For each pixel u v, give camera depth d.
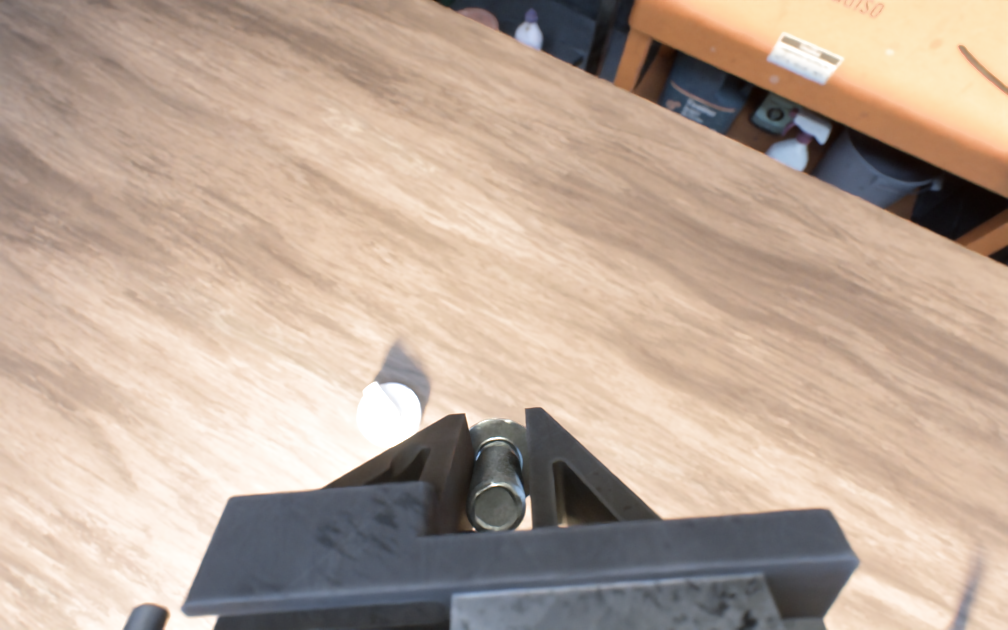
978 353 0.499
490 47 0.601
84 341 0.446
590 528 0.072
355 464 0.424
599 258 0.509
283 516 0.078
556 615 0.066
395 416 0.415
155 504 0.404
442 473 0.096
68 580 0.381
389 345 0.463
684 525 0.071
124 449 0.417
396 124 0.552
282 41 0.584
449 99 0.569
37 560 0.385
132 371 0.440
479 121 0.561
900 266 0.529
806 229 0.538
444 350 0.465
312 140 0.537
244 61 0.569
